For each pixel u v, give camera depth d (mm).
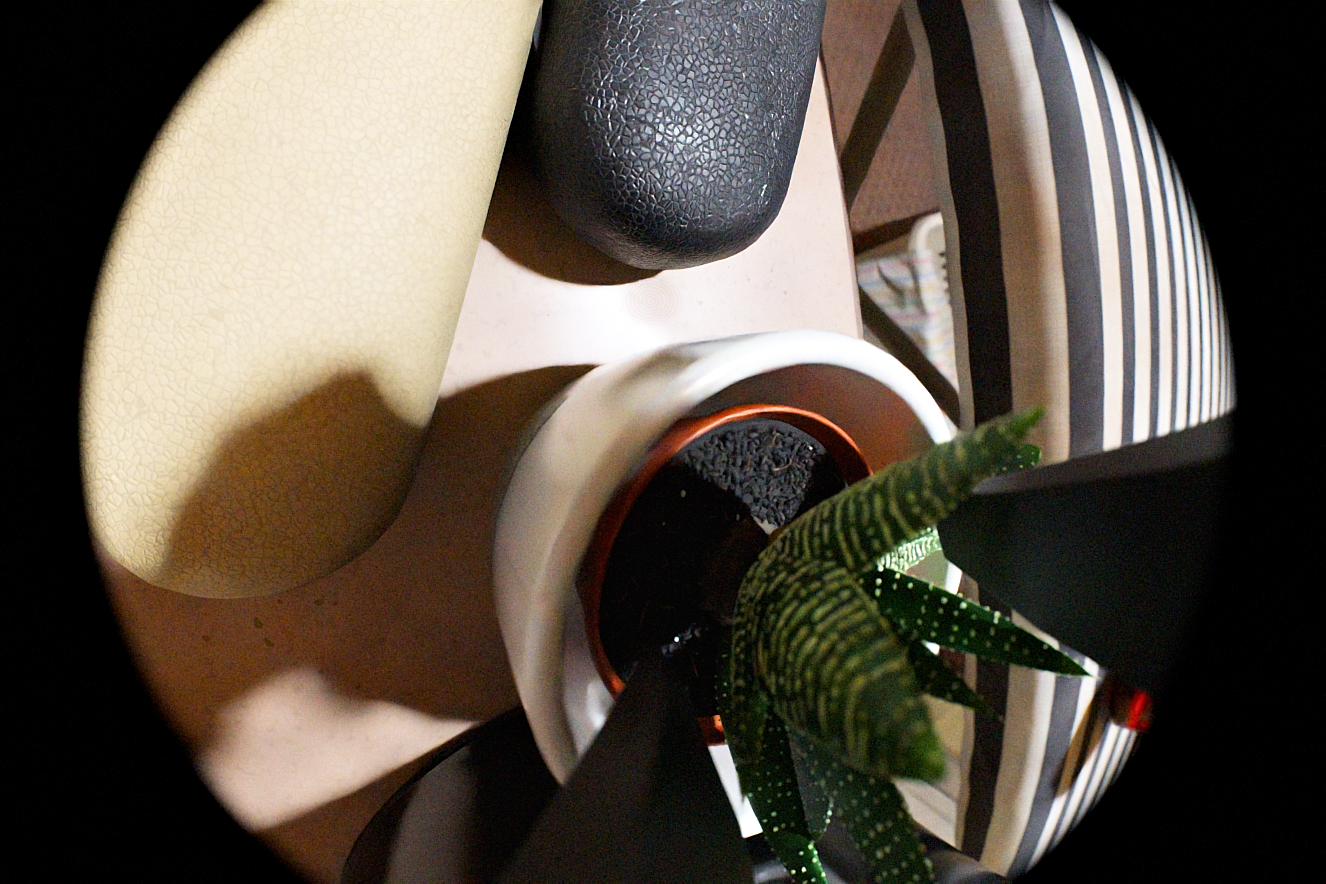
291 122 58
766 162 94
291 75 56
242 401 60
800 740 65
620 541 74
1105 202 120
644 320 126
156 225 51
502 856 81
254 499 63
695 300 132
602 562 68
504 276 110
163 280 53
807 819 64
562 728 57
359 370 69
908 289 905
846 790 56
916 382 77
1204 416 202
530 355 114
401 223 69
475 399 110
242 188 56
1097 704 171
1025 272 127
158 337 54
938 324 892
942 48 125
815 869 59
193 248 54
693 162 86
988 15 110
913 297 901
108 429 52
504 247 109
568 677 92
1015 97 114
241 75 53
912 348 428
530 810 90
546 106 82
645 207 87
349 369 68
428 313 75
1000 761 174
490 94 75
